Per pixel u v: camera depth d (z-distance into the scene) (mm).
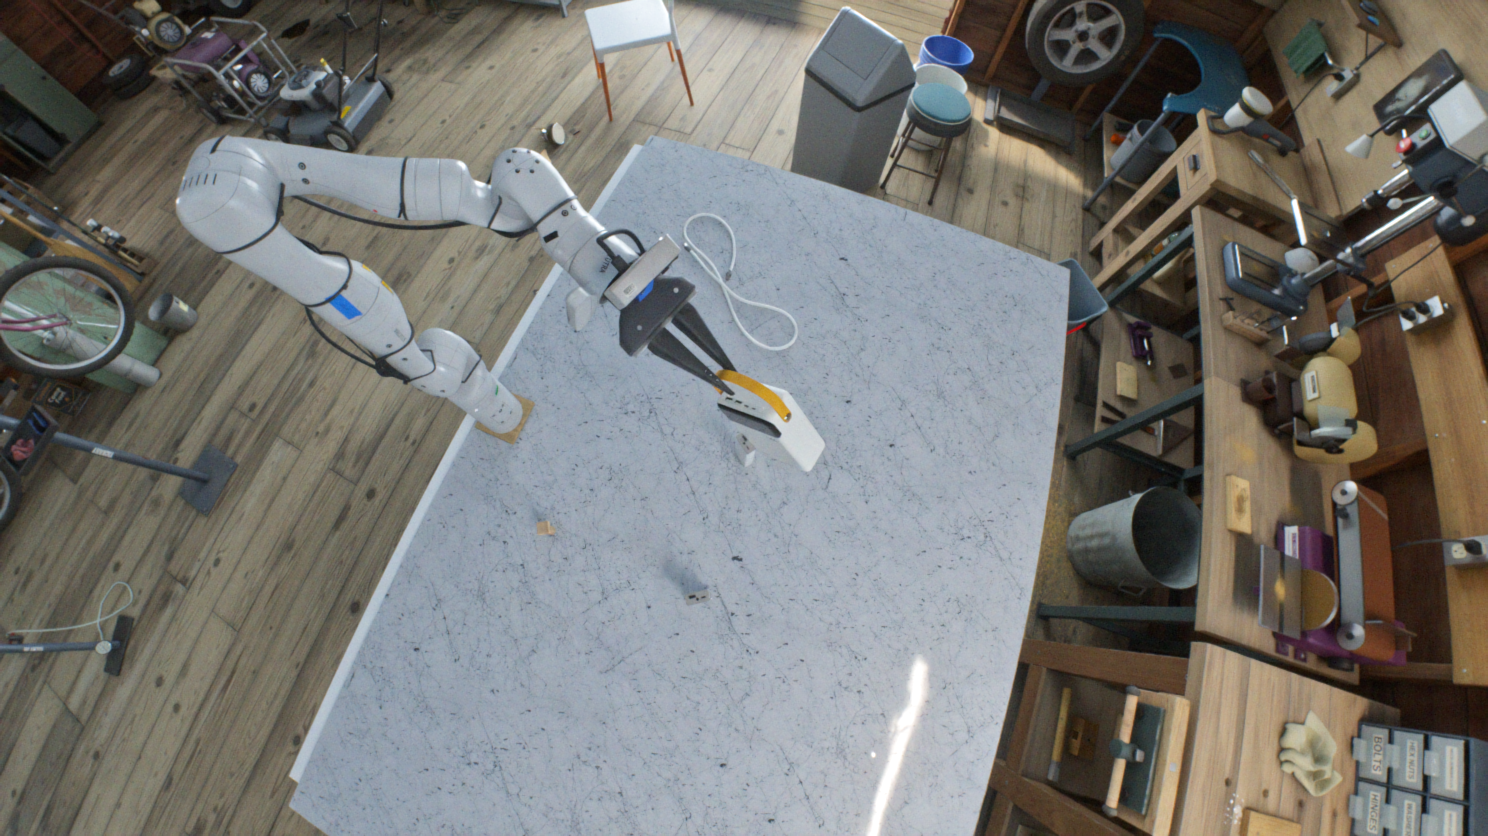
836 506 1013
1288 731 782
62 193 2690
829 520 1003
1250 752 786
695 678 890
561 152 2603
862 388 1111
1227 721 813
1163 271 2000
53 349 1672
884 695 875
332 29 3252
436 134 2696
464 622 921
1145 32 2231
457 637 910
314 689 1601
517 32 3090
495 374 1127
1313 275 1224
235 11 3378
